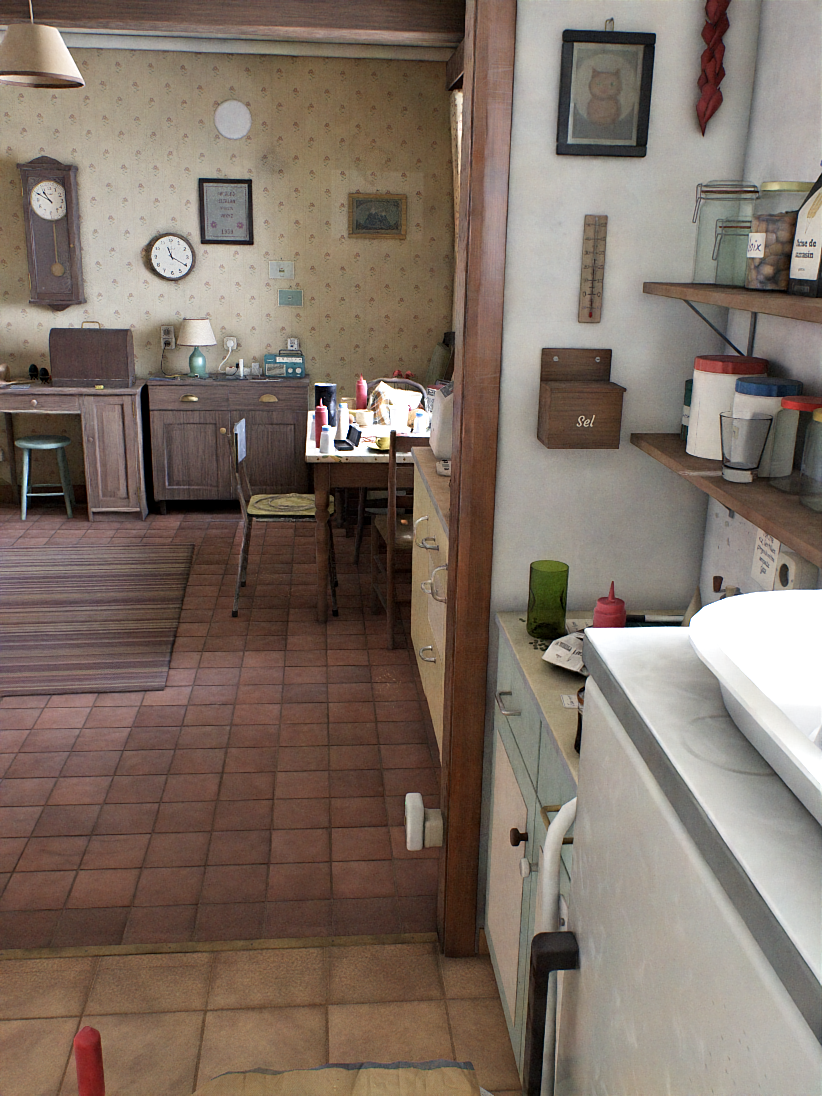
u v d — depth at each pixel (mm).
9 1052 2096
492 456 2059
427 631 3406
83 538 5614
